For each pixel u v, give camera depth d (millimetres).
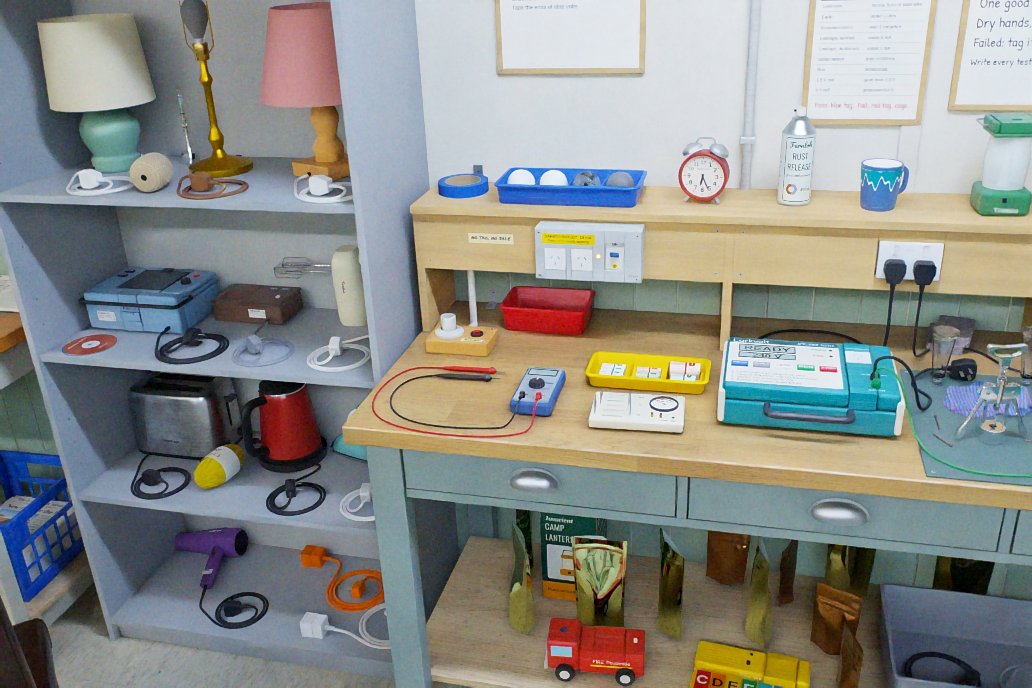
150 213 2455
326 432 2607
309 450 2473
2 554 2339
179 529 2853
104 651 2560
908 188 1971
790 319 2149
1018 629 2087
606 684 2051
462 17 2060
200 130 2320
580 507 1769
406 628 1997
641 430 1723
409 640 2009
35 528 2637
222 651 2536
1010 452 1597
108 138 2169
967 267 1817
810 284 1906
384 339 2026
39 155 2203
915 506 1596
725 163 1930
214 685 2428
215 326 2360
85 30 2041
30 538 2505
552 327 2125
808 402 1663
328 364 2130
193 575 2719
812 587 2311
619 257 1931
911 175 1959
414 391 1903
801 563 2410
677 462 1635
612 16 1973
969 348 1963
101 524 2503
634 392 1859
